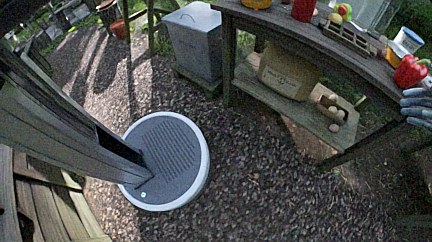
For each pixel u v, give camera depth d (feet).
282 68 2.277
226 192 2.743
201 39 2.682
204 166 2.204
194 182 2.080
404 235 1.584
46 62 5.704
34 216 1.125
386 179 2.394
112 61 5.156
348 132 2.257
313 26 1.375
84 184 2.770
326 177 2.702
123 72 4.705
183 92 4.049
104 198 2.632
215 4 1.681
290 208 2.474
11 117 0.417
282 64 2.252
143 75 4.521
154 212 2.544
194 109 3.746
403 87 0.857
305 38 1.267
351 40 1.208
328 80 4.044
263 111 3.634
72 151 0.873
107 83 4.501
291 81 2.329
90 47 6.147
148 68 4.682
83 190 2.690
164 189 2.032
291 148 3.115
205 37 2.571
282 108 2.594
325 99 2.524
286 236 2.197
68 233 1.473
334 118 2.329
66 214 1.744
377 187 2.353
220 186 2.810
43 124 0.597
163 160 2.262
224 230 2.363
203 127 3.492
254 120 3.520
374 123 3.231
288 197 2.592
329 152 2.982
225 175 2.920
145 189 2.027
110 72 4.797
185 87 4.136
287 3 1.669
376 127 3.160
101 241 1.908
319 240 2.050
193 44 2.960
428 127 0.433
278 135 3.293
